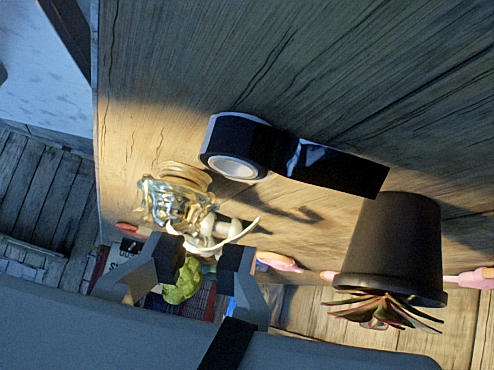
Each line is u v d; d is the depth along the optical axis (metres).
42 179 3.512
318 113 0.218
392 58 0.159
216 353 0.120
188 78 0.216
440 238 0.290
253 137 0.234
